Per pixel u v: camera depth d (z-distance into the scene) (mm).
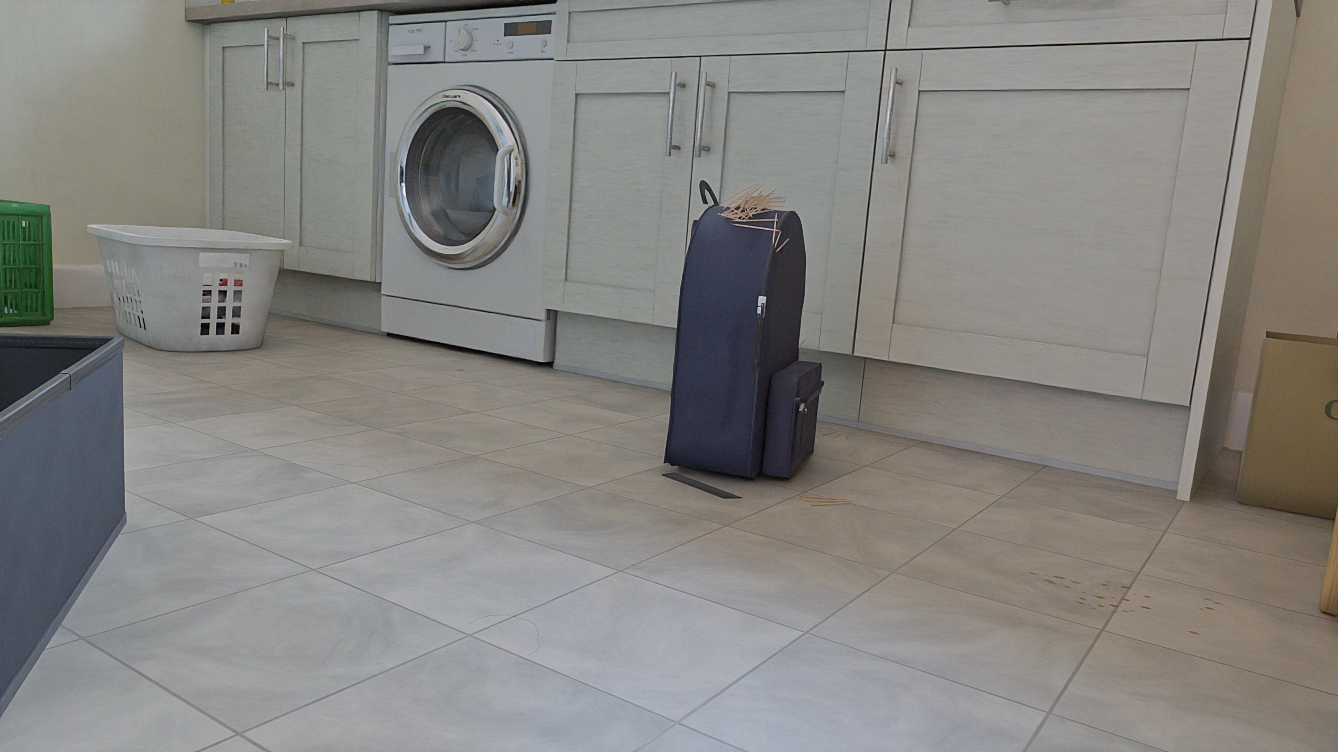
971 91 1707
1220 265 1510
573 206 2233
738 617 975
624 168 2143
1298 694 897
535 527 1200
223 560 1021
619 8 2104
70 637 828
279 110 2801
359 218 2646
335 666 812
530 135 2315
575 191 2226
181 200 3036
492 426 1720
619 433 1741
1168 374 1565
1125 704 851
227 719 720
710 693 815
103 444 993
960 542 1267
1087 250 1624
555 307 2281
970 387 1812
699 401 1456
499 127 2309
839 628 966
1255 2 1454
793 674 860
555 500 1316
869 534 1272
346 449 1494
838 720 786
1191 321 1539
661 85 2059
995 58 1671
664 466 1536
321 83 2697
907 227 1794
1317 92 1896
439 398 1926
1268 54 1514
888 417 1909
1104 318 1618
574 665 846
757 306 1414
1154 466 1648
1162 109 1542
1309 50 1897
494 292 2428
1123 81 1563
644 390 2181
